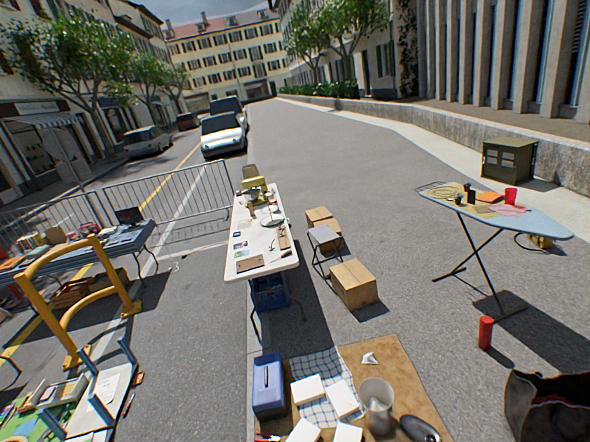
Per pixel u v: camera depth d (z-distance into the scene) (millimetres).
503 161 4380
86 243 3212
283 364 2367
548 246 2940
